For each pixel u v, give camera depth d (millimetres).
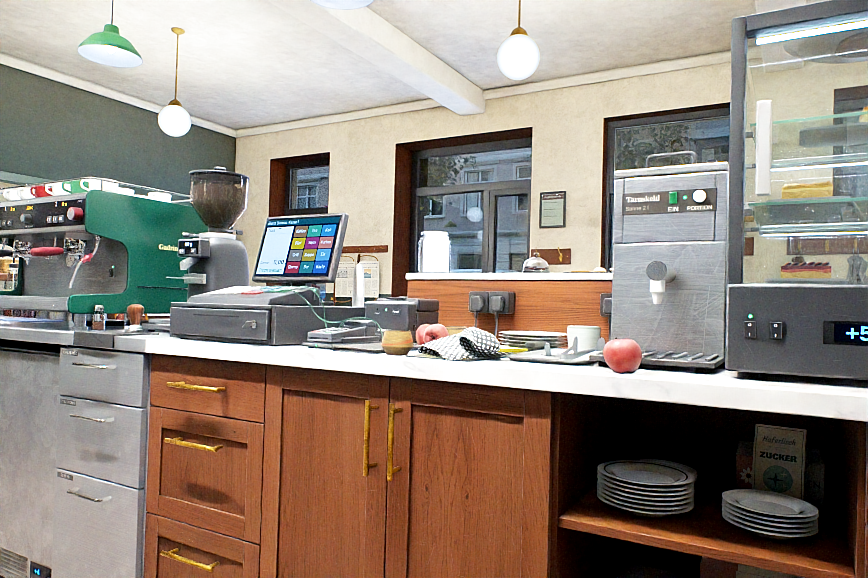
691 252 1362
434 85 5606
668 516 1236
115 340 1844
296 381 1520
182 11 4770
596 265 5764
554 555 1210
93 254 2117
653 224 1403
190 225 2393
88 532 1886
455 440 1308
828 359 1043
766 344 1089
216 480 1655
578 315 1794
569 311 1808
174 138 7343
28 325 2331
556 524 1210
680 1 4410
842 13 1065
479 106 6250
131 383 1807
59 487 1968
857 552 971
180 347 1702
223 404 1641
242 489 1607
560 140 5973
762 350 1092
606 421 1519
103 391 1872
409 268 7163
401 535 1358
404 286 7101
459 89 5876
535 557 1207
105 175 6615
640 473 1321
